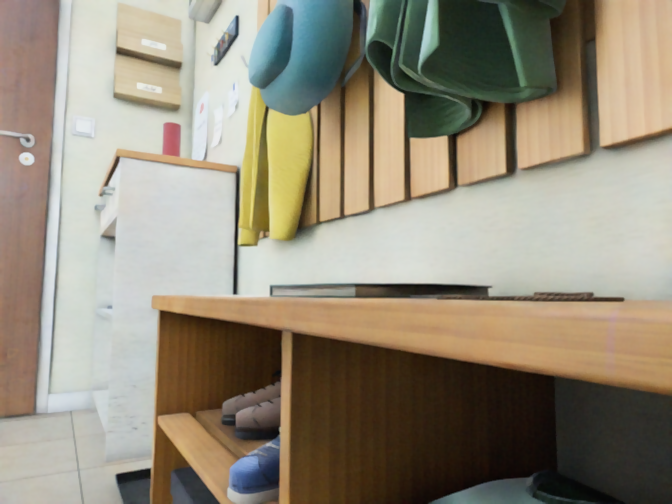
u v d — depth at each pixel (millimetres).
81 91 1993
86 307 1944
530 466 502
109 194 1558
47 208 1891
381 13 600
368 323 265
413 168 771
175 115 2183
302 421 374
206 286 1483
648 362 140
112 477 1203
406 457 422
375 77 880
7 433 1572
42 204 1868
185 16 2241
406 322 237
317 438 380
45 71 1907
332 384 390
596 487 507
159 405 836
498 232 638
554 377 556
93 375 1884
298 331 342
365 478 399
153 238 1414
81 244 1951
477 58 599
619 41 492
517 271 608
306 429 375
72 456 1356
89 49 2021
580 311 160
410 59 564
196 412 863
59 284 1902
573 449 531
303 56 812
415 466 426
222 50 1785
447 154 705
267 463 502
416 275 778
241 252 1525
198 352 877
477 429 468
